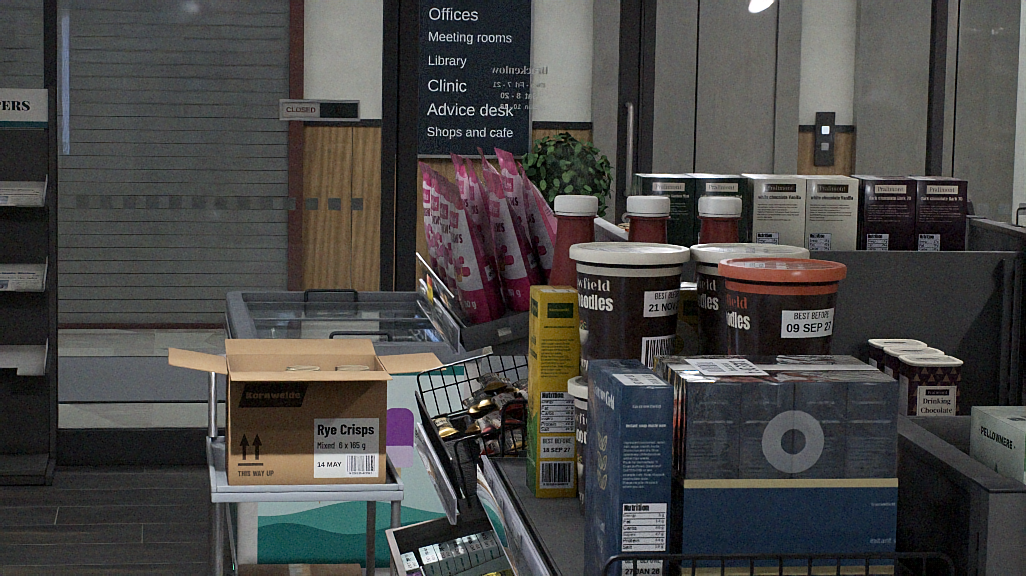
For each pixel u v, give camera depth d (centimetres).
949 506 162.5
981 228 378.6
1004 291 354.2
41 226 887.1
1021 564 153.2
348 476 501.3
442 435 361.9
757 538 154.2
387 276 914.3
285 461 498.8
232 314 713.8
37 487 860.5
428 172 357.6
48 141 882.9
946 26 937.5
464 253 317.8
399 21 905.2
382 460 502.1
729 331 176.5
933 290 354.3
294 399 497.6
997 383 356.8
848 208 356.9
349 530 658.0
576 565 171.7
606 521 157.2
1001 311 355.1
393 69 905.3
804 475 154.2
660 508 153.4
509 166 348.4
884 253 352.7
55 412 895.0
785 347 173.4
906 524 173.1
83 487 862.1
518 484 201.9
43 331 891.7
